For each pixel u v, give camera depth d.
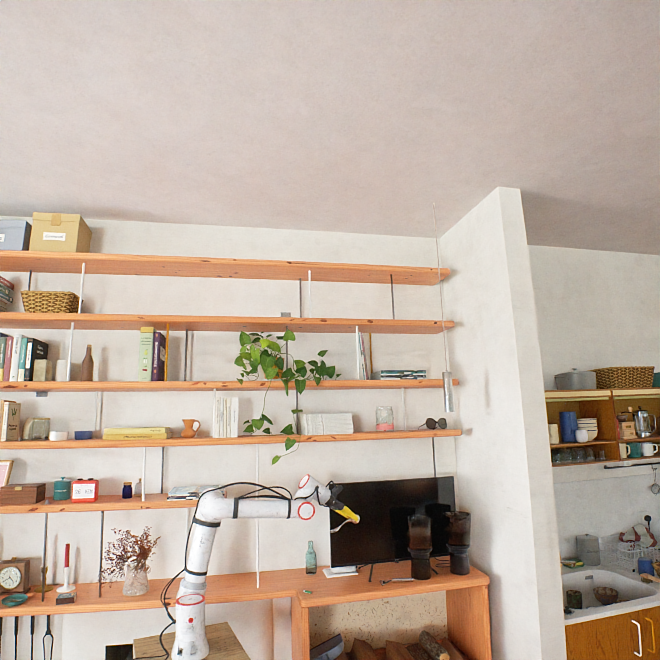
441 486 2.486
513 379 2.196
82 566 2.237
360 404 2.709
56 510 2.033
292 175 2.197
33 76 1.471
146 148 1.928
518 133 1.887
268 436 2.311
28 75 1.464
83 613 2.111
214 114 1.726
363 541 2.341
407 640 2.491
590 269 3.266
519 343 2.186
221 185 2.270
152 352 2.294
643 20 1.299
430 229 2.890
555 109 1.729
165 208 2.496
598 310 3.209
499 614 2.241
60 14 1.239
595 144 1.965
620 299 3.272
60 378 2.255
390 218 2.714
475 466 2.532
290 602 2.409
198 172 2.140
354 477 2.616
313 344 2.722
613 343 3.180
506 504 2.224
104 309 2.512
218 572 2.366
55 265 2.365
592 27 1.333
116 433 2.169
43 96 1.571
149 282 2.594
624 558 2.529
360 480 2.619
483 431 2.459
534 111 1.743
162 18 1.280
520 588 2.081
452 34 1.370
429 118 1.785
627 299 3.286
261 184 2.274
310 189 2.340
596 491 2.907
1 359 2.126
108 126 1.765
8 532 2.195
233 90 1.598
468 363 2.638
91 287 2.521
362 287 2.861
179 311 2.597
